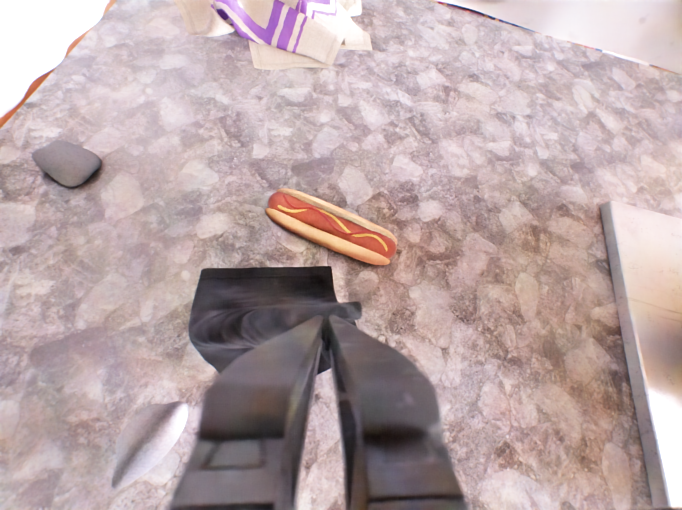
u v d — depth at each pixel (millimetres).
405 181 364
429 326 299
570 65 509
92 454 223
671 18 488
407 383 70
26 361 239
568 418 286
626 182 422
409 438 64
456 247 339
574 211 387
